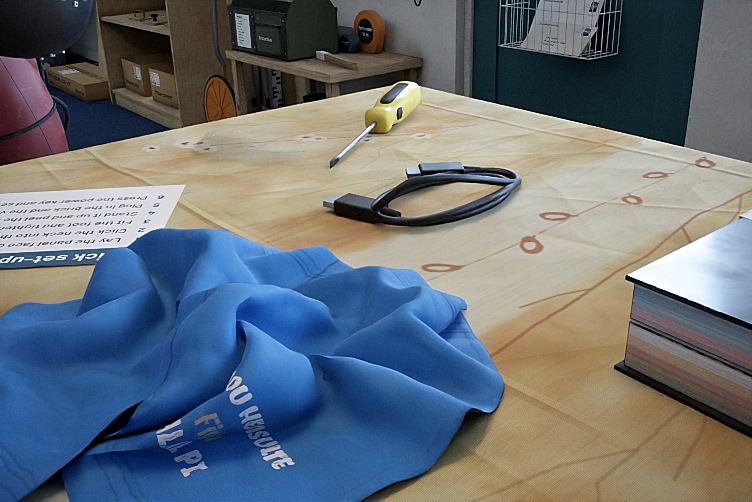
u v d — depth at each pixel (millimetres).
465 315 404
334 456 296
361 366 317
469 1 2519
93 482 288
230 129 765
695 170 608
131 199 586
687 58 1971
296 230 520
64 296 438
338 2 3031
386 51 2849
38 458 288
